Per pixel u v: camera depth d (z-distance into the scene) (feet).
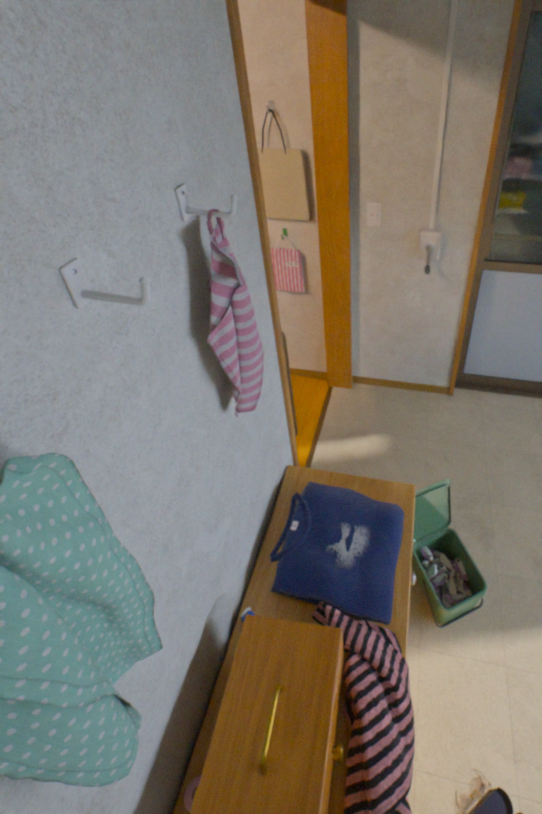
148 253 1.817
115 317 1.651
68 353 1.440
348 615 3.210
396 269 7.065
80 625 1.531
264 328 3.321
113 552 1.479
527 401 8.247
